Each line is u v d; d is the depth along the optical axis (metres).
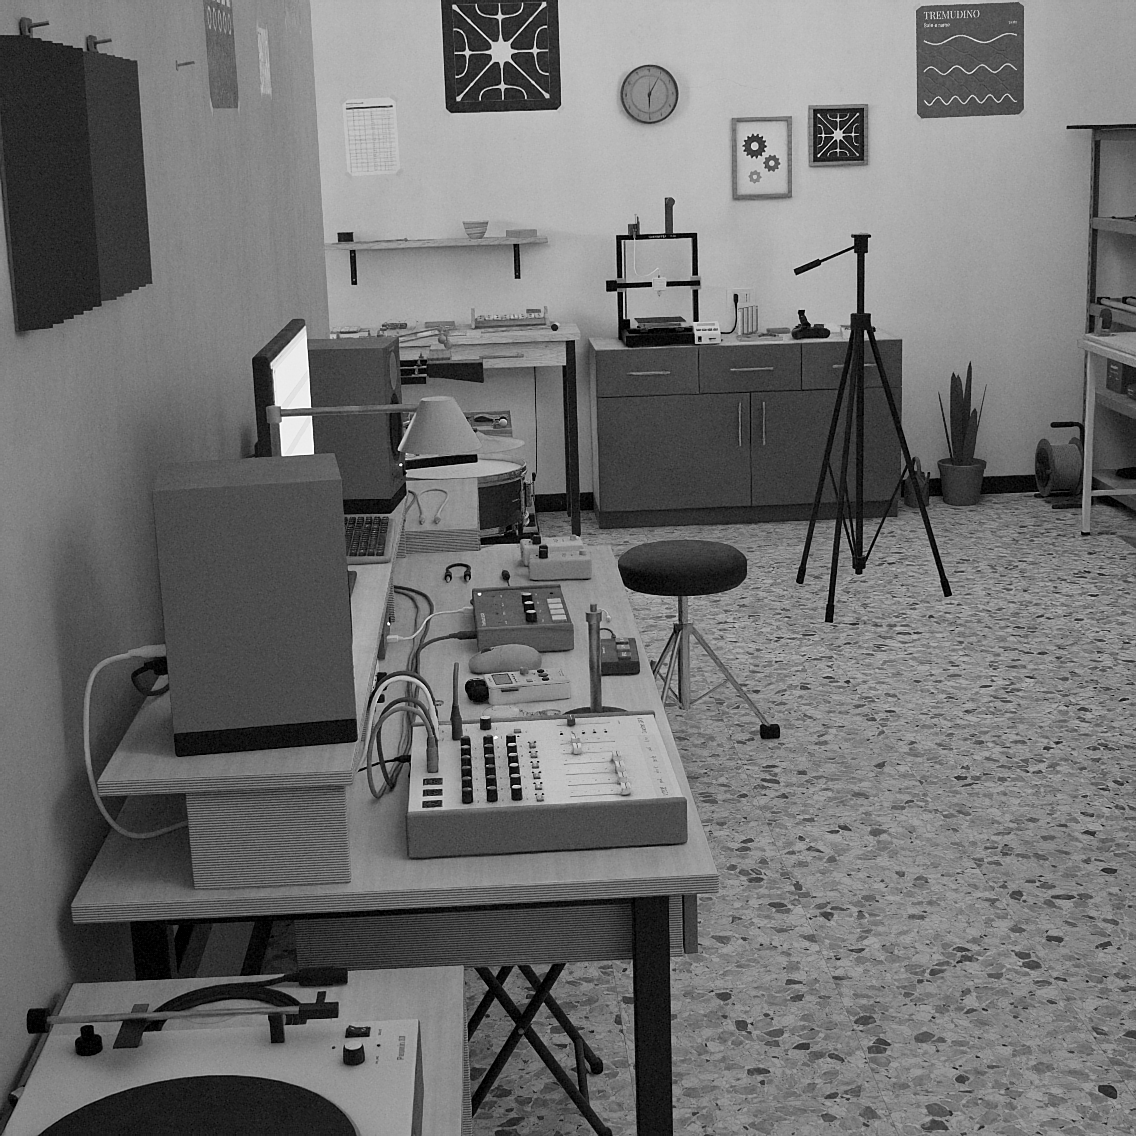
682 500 6.951
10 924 1.723
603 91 6.995
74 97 1.995
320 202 5.422
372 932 2.016
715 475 6.934
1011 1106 2.796
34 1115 1.461
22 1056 1.741
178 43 2.921
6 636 1.756
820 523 6.999
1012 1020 3.067
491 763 2.097
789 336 7.041
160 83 2.740
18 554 1.814
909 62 7.029
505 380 7.247
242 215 3.633
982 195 7.169
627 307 7.203
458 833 1.968
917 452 7.410
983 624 5.514
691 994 3.203
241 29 3.725
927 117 7.083
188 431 2.877
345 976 1.851
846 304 7.246
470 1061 2.993
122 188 2.254
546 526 7.101
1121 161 7.165
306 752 1.932
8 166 1.798
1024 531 6.753
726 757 4.416
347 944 2.018
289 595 1.907
